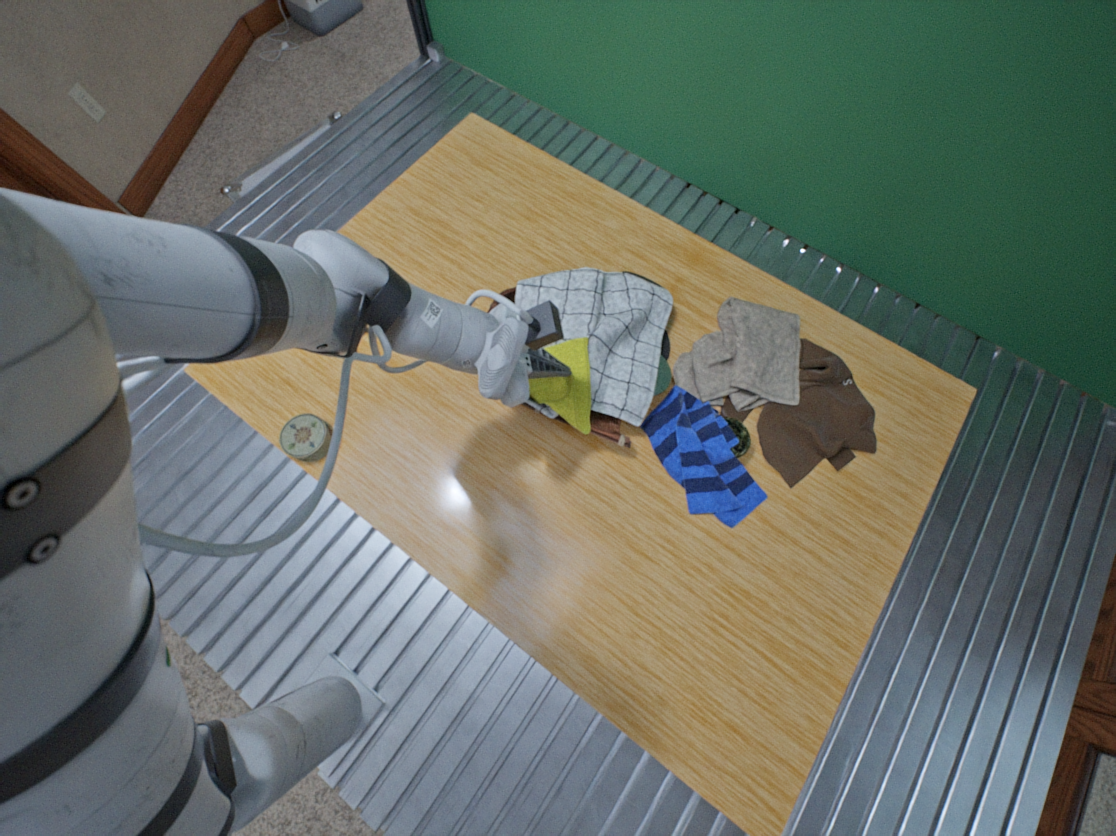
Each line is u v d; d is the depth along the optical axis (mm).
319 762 486
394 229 850
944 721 586
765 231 858
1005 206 617
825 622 624
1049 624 627
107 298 169
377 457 699
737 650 611
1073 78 490
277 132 2070
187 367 749
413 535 660
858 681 602
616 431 671
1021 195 597
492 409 728
